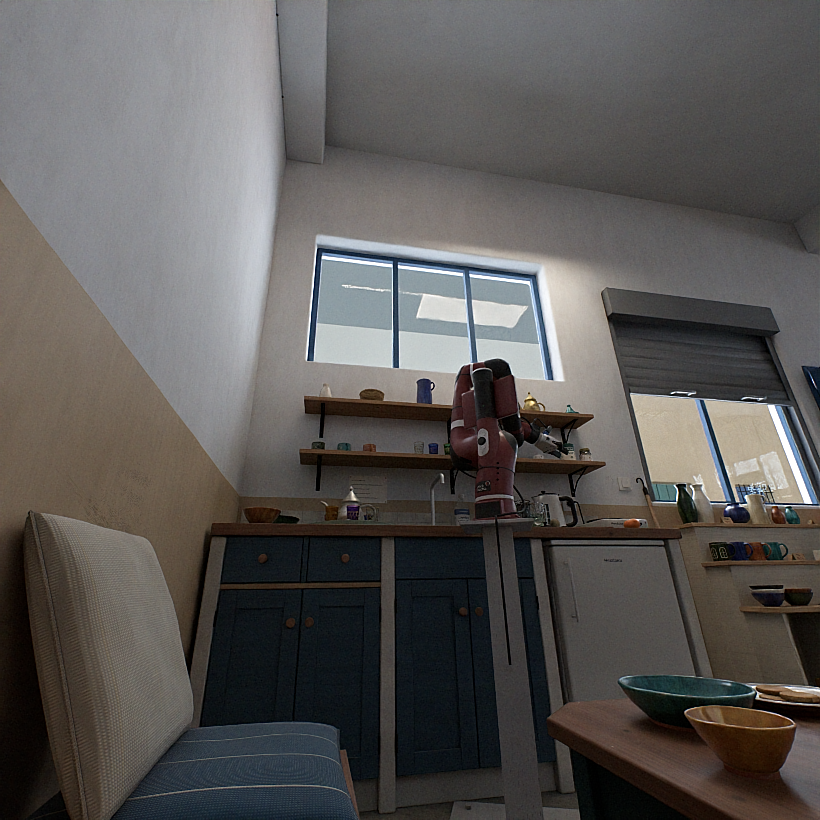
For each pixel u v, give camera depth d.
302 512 2.241
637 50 2.807
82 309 0.723
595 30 2.703
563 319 3.125
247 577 1.571
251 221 2.080
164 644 0.754
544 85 2.992
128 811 0.538
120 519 0.909
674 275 3.548
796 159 3.540
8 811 0.618
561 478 2.617
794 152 3.483
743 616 2.183
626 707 0.768
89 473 0.777
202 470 1.504
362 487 2.358
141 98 0.884
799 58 2.865
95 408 0.783
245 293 2.046
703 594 2.416
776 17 2.657
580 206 3.664
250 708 1.428
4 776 0.605
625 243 3.587
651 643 1.744
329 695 1.484
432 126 3.241
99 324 0.779
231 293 1.767
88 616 0.586
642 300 3.281
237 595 1.543
